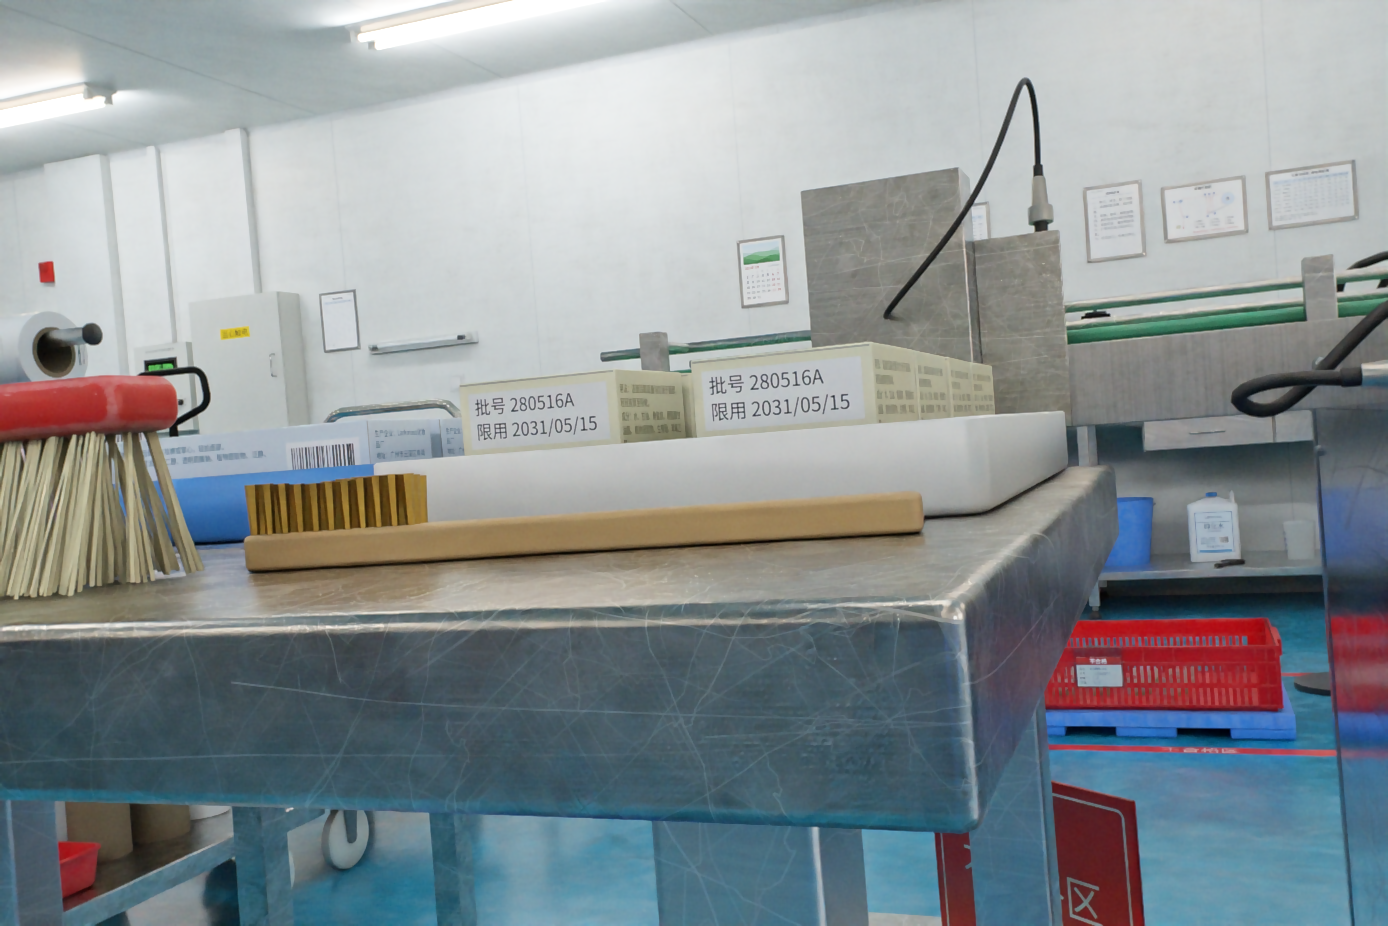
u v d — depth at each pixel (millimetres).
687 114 6157
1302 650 4047
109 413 349
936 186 767
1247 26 5265
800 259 5987
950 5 5687
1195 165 5356
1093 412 779
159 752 267
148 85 6195
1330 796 2568
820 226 794
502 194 6540
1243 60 5275
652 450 414
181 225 7288
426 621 243
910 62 5761
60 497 371
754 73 6027
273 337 6869
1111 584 5552
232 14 5328
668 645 225
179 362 7201
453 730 241
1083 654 3180
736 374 415
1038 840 619
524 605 241
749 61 6033
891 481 386
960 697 207
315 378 7009
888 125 5809
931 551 284
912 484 384
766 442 400
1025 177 5603
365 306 6870
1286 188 5233
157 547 388
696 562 300
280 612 262
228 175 7154
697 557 313
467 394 452
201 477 557
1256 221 5283
